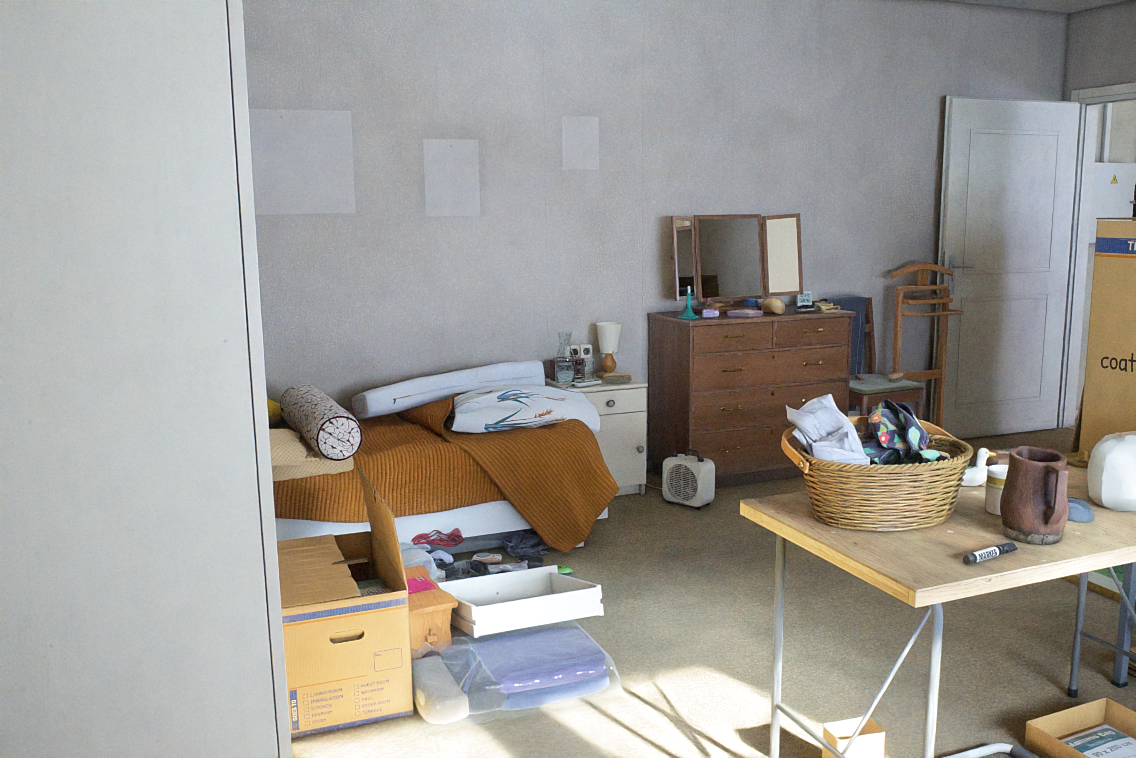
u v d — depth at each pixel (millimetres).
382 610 2638
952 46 5548
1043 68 5824
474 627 2922
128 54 1251
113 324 1296
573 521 3953
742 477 4953
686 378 4744
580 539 3975
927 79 5519
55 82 1225
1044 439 5828
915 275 5706
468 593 3381
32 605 1312
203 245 1322
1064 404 6102
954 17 5522
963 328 5707
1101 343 3501
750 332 4798
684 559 3915
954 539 1991
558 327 4917
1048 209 5783
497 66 4590
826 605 3443
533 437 3912
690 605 3460
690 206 5085
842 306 5442
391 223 4523
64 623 1331
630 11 4792
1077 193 5872
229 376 1362
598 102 4806
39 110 1223
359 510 3655
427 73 4474
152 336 1316
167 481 1353
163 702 1399
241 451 1385
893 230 5595
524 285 4814
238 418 1376
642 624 3306
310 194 4367
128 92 1258
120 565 1347
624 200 4941
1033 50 5774
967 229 5598
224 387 1362
